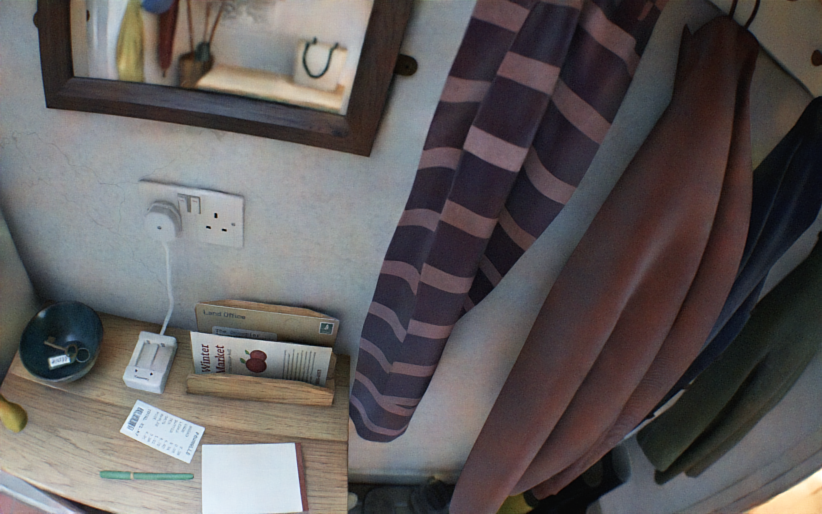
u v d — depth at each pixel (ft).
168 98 1.219
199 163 1.474
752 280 1.482
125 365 1.828
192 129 1.374
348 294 2.040
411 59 1.262
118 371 1.788
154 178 1.494
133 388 1.759
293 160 1.509
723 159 1.098
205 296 1.991
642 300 1.305
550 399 1.420
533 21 1.054
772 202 1.315
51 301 1.893
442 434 3.359
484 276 1.813
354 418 2.341
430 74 1.320
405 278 1.714
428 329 1.658
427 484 3.750
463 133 1.333
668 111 1.198
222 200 1.560
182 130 1.371
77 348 1.697
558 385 1.397
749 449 2.575
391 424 2.126
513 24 1.043
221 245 1.766
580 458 1.687
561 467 1.609
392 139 1.483
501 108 1.186
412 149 1.517
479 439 1.814
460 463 3.993
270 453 1.757
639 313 1.315
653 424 2.931
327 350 1.927
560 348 1.417
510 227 1.590
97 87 1.146
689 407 2.429
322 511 1.644
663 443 2.489
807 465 1.936
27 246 1.658
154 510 1.384
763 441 2.463
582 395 1.465
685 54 1.192
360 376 2.120
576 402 1.488
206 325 1.907
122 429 1.584
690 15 1.152
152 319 2.104
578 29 1.057
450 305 1.578
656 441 2.561
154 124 1.337
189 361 1.986
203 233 1.666
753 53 1.060
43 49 0.982
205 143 1.419
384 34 1.141
